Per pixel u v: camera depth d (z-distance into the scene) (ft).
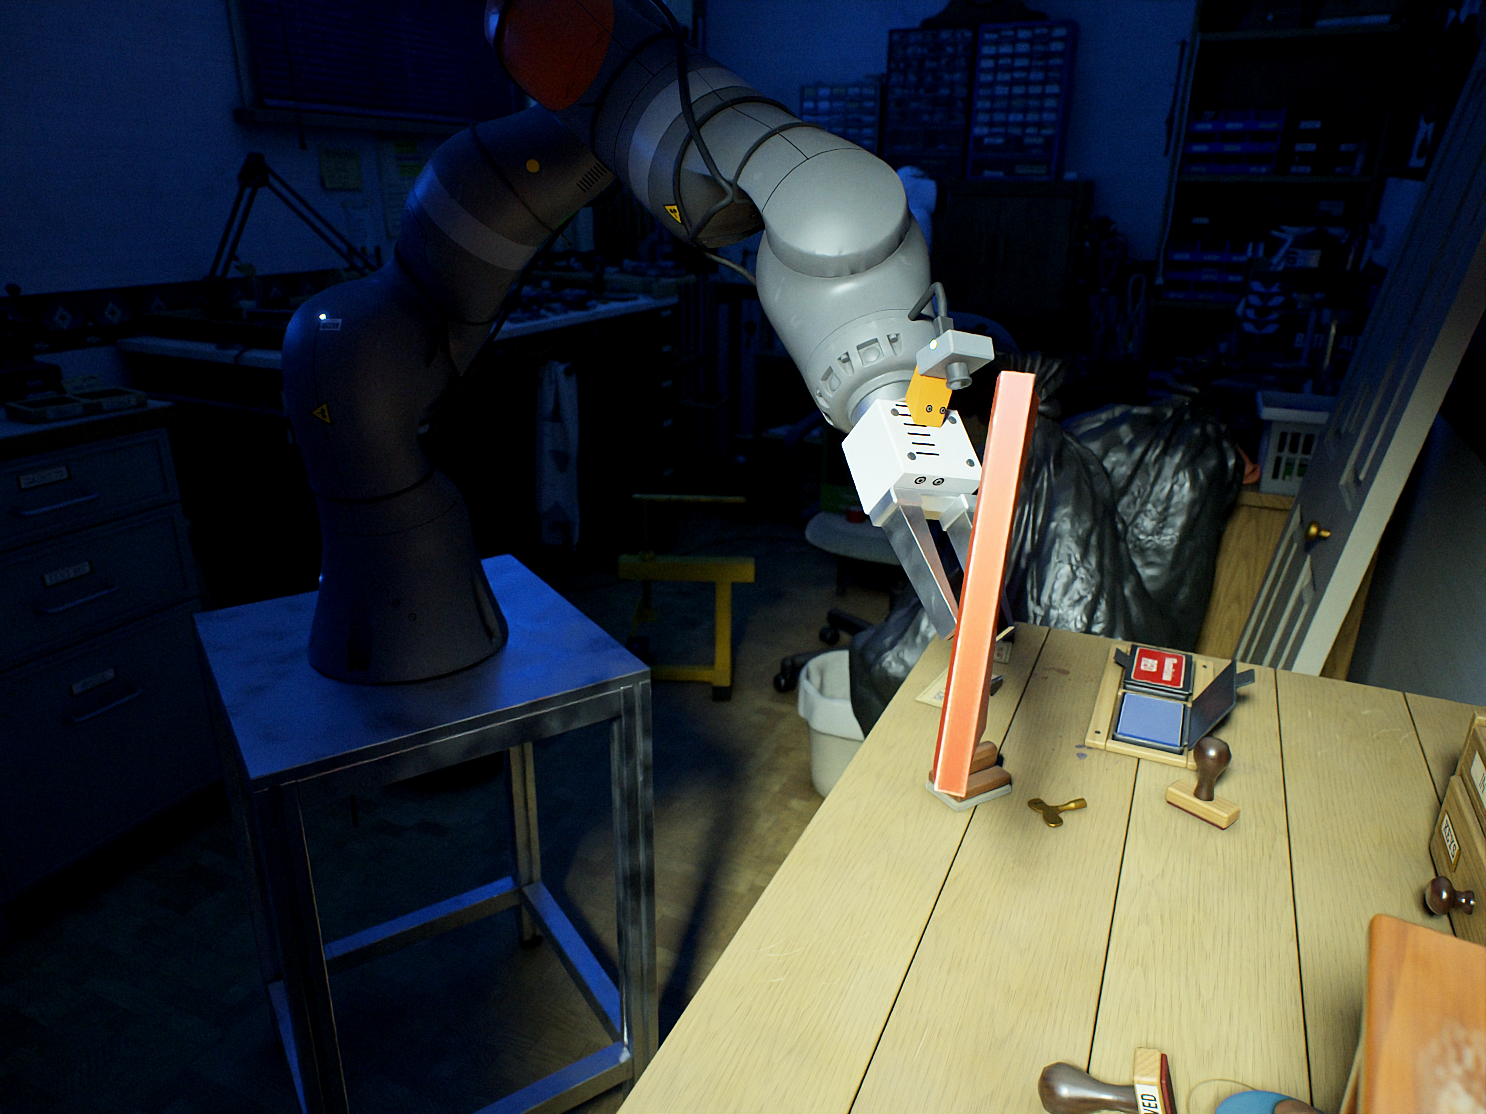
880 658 5.062
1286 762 3.295
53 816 5.907
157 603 6.270
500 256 3.356
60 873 6.093
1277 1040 2.227
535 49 2.804
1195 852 2.843
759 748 7.937
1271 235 10.706
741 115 2.516
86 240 7.450
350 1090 4.946
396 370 3.514
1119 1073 2.136
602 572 11.437
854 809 3.009
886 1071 2.129
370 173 9.752
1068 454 5.036
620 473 10.999
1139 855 2.825
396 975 5.649
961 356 2.075
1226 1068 2.154
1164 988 2.362
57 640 5.747
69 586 5.771
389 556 3.757
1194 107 11.290
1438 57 6.747
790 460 8.197
